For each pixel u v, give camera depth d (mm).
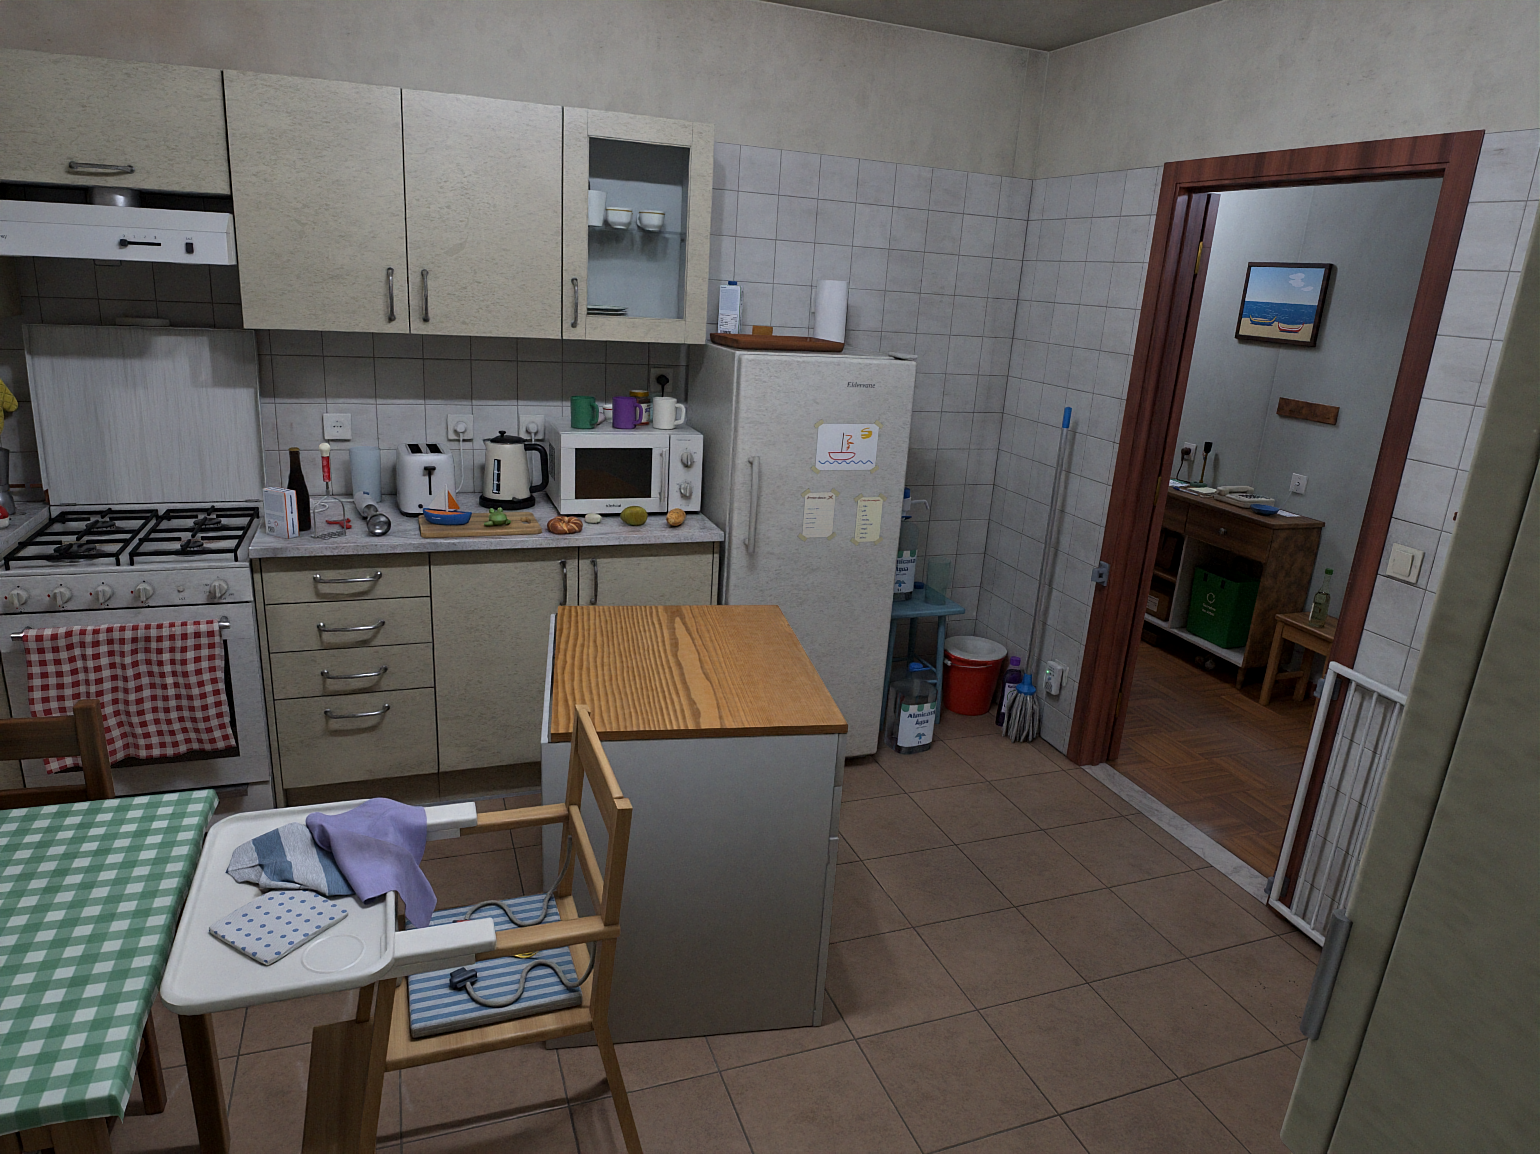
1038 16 3129
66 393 2776
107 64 2381
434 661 2890
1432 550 2317
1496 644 249
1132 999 2415
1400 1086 279
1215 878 2954
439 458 2943
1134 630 3510
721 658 2339
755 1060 2153
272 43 2742
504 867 2784
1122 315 3288
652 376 3401
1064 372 3592
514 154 2755
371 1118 1362
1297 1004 2428
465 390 3215
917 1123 2014
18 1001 1185
